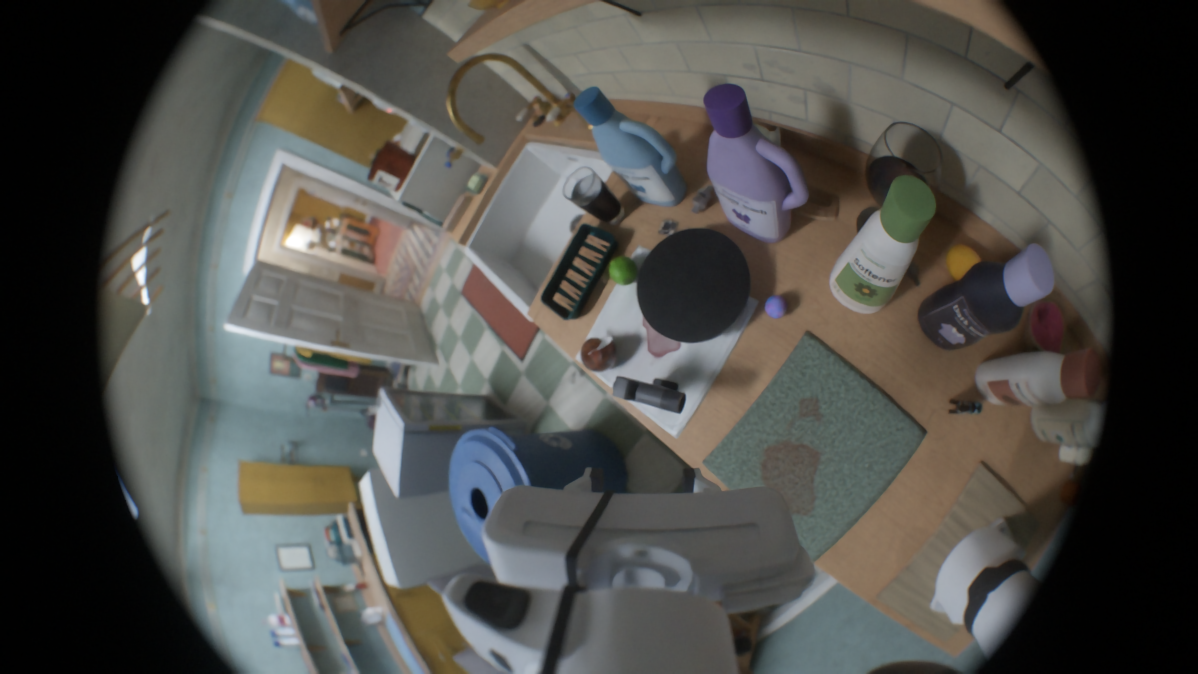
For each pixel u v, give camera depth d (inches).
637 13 13.16
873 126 10.78
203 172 27.36
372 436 121.89
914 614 5.79
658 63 17.98
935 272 11.26
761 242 18.50
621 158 18.32
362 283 161.78
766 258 18.15
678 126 24.04
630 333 22.71
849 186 15.27
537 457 40.82
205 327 46.78
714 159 13.73
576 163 36.52
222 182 37.27
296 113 38.30
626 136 16.47
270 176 52.41
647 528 6.00
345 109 48.53
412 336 106.22
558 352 72.82
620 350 22.88
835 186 15.87
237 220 48.24
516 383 78.92
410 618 47.34
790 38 9.48
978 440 7.59
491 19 7.51
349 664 24.68
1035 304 5.00
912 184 6.01
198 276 39.69
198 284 40.42
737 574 4.41
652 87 21.62
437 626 49.92
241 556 26.42
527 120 38.82
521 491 7.49
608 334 23.74
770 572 4.32
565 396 69.10
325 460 89.11
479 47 9.55
